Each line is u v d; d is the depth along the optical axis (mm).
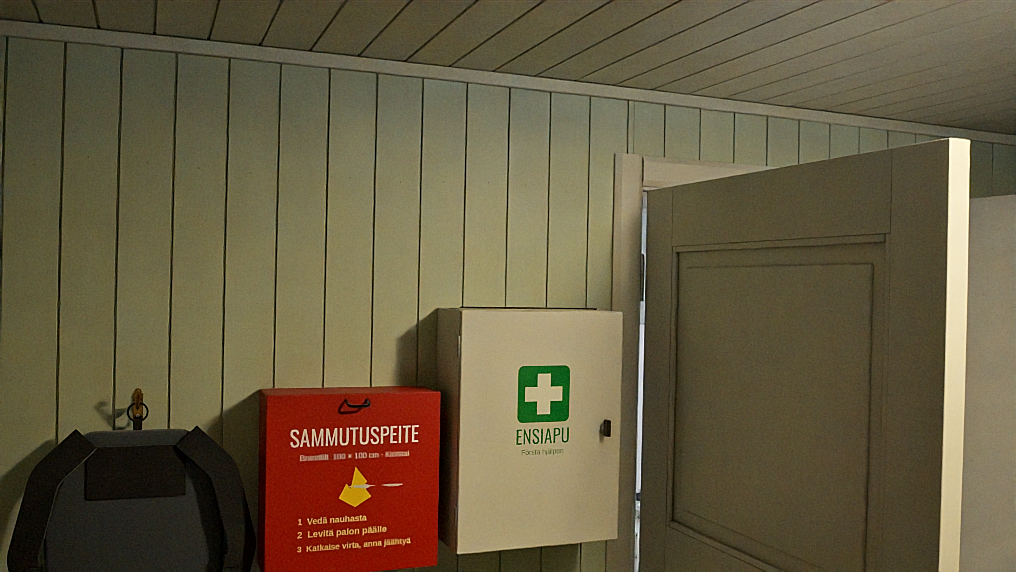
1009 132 2454
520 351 1776
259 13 1524
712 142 2124
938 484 1273
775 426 1620
